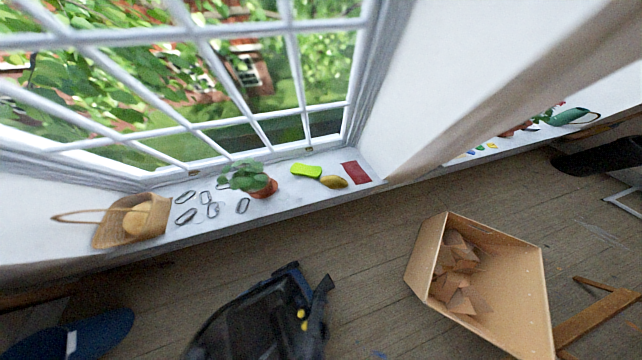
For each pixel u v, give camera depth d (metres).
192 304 0.796
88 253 0.524
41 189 0.484
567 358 0.566
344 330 0.736
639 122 1.139
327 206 1.079
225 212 0.691
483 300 0.710
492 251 0.830
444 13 0.298
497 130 0.543
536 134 1.040
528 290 0.657
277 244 0.978
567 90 0.381
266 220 0.904
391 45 0.419
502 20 0.236
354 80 0.541
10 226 0.412
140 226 0.595
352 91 0.584
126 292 0.827
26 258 0.416
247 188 0.574
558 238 0.999
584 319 0.655
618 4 0.179
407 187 1.248
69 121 0.402
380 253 0.945
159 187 0.775
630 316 0.766
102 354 0.650
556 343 0.604
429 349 0.698
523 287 0.674
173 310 0.782
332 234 1.016
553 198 1.183
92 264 0.701
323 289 0.758
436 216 0.914
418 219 1.080
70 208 0.525
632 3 0.184
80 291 0.819
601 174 1.329
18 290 0.702
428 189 1.235
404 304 0.795
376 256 0.934
